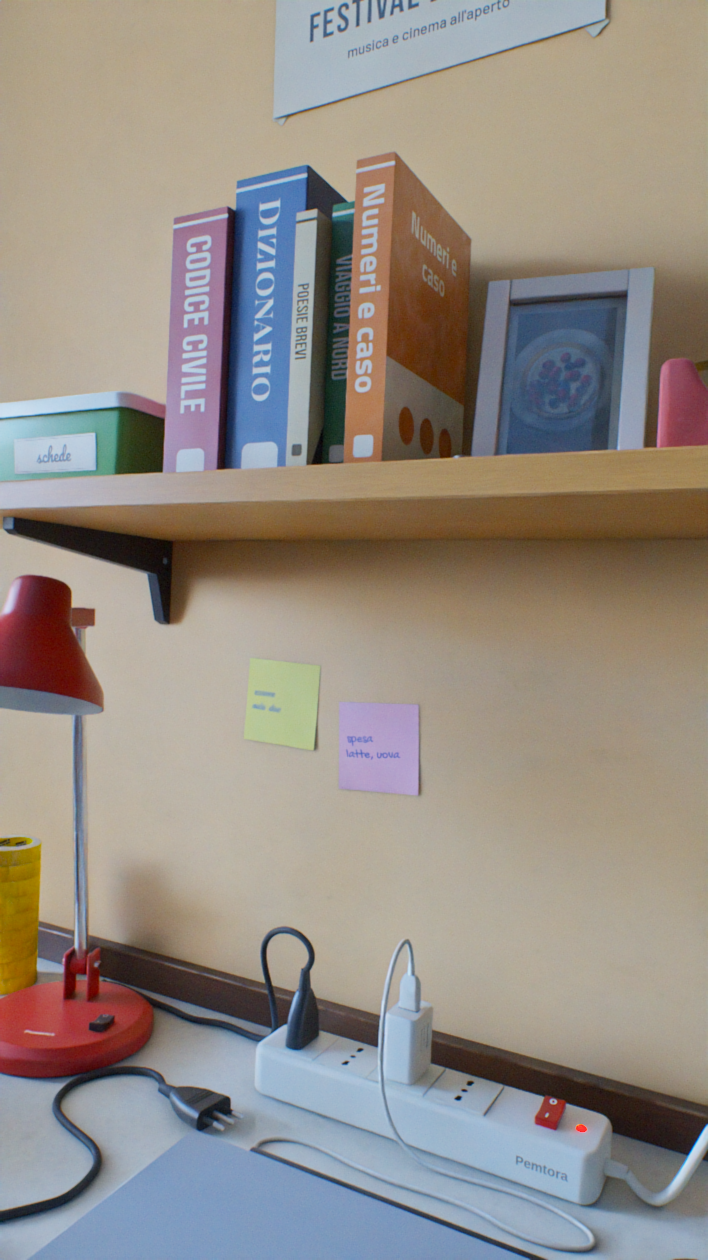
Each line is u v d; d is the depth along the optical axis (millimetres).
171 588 865
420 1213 515
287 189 611
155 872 872
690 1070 638
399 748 748
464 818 721
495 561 710
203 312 637
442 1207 557
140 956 860
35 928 856
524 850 697
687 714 641
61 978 875
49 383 945
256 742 817
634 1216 556
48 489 625
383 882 755
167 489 575
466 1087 631
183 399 645
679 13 647
